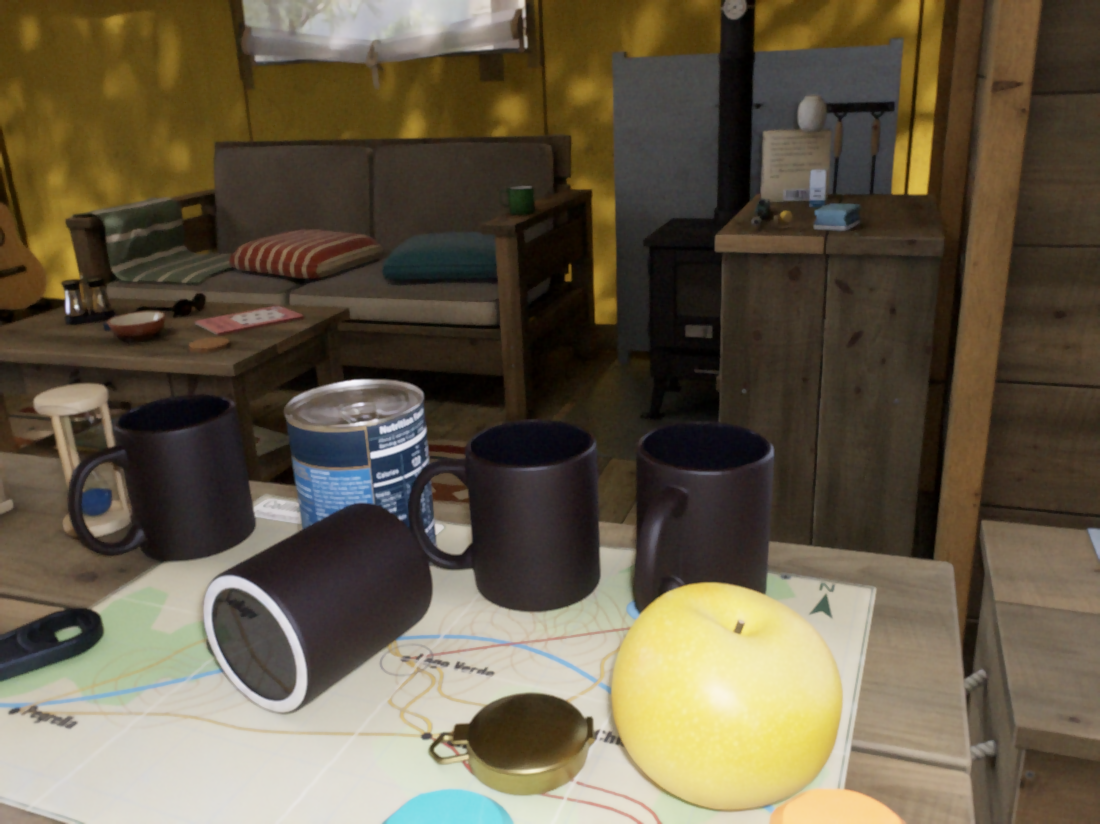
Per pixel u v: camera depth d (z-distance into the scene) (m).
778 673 0.389
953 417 1.379
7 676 0.531
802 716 0.383
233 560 0.655
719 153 2.905
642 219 3.364
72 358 2.366
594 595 0.591
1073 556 1.173
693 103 3.176
